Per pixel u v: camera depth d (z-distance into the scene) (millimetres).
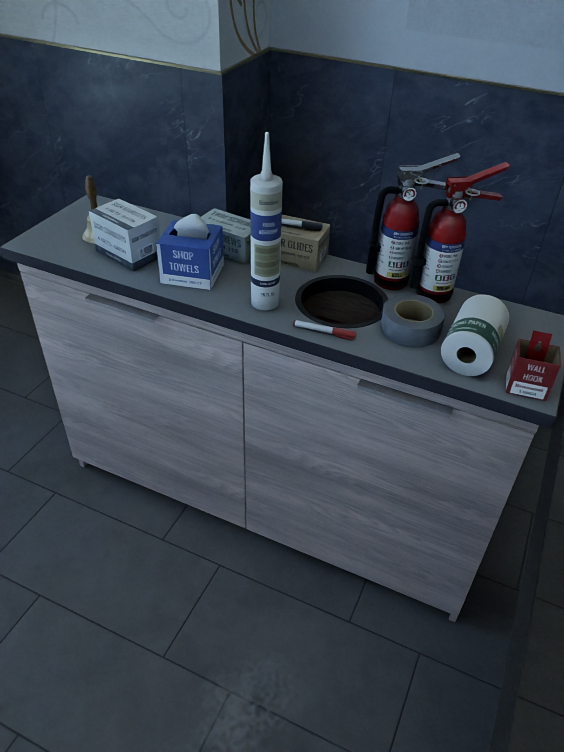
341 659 1662
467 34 1935
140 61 2059
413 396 1298
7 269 3018
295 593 1801
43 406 2342
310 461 1568
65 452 2176
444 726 1545
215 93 2013
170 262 1408
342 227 2509
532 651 1694
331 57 2135
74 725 1520
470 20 1910
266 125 2357
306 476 1610
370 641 1701
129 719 1535
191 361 1533
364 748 1502
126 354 1626
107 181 2424
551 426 1173
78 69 2178
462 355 1233
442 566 1593
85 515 1981
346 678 1625
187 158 2206
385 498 1530
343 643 1695
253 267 1323
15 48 2238
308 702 1577
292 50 2185
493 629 1738
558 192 2085
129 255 1462
